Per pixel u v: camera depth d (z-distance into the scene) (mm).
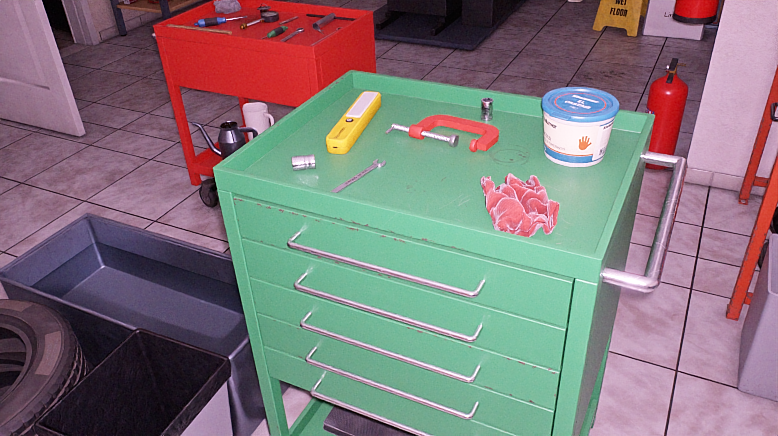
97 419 1506
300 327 1185
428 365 1030
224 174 1060
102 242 2206
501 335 971
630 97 3507
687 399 1824
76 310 1802
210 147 2638
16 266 1972
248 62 2191
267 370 1307
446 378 1076
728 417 1769
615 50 4100
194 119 3495
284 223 1057
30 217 2747
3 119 3593
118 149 3237
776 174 1789
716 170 2694
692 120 3252
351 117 1221
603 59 3981
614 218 901
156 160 3127
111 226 2131
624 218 1022
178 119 2488
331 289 1089
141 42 4598
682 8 2502
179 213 2727
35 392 1479
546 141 1105
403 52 4221
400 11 4541
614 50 4100
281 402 1387
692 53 4005
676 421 1765
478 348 1008
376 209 952
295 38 2226
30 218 2741
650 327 2064
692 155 2706
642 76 3739
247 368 1687
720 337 2016
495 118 1257
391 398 1171
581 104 1075
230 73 2251
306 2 5270
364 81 1390
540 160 1115
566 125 1049
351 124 1196
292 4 2460
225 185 1073
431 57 4126
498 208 939
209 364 1525
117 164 3107
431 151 1157
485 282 932
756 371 1780
